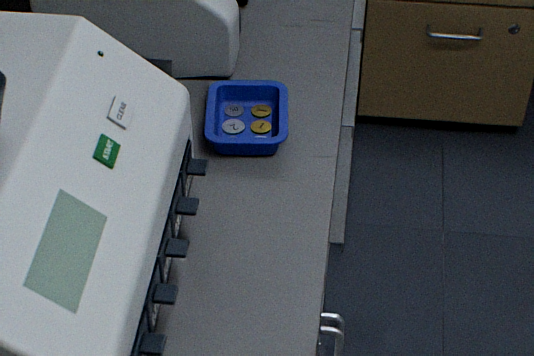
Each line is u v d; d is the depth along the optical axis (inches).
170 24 47.58
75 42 38.36
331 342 84.97
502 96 98.28
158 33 48.05
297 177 44.81
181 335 38.67
